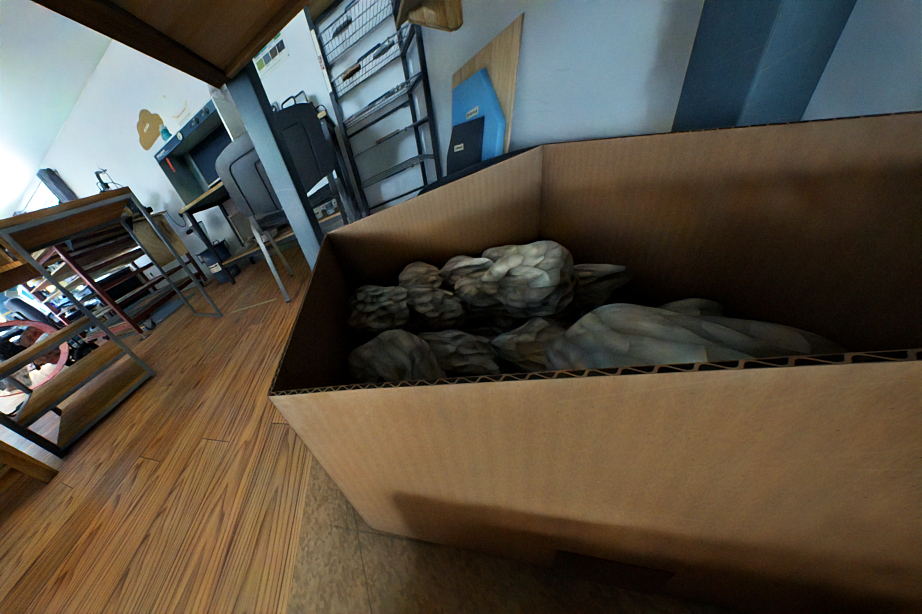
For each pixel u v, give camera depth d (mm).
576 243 284
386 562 202
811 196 126
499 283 234
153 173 2489
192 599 385
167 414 880
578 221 272
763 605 117
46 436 1224
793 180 130
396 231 394
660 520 100
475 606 166
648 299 222
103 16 190
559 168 276
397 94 1579
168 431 790
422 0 805
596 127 463
